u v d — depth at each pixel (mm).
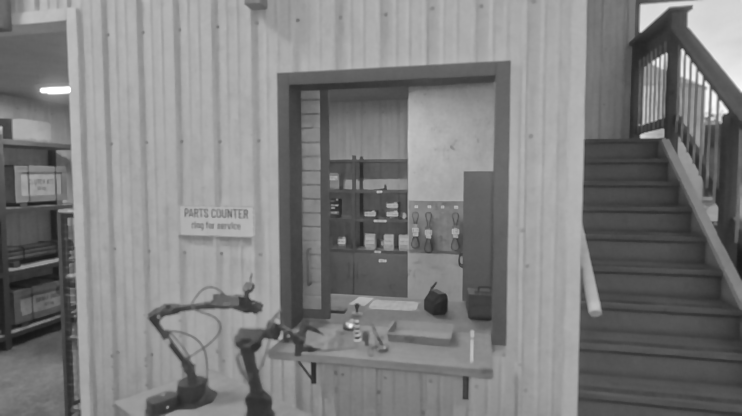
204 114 2567
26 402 3693
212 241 2600
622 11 5172
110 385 2806
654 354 2737
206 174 2585
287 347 2244
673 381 2736
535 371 2250
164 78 2610
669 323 2948
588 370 2841
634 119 5106
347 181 5982
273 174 2496
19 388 3938
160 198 2658
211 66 2521
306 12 2402
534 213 2212
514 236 2238
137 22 2611
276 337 1962
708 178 3469
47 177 5317
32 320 5136
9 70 4174
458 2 2233
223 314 2610
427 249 4711
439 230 4673
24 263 5252
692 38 3896
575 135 2131
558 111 2160
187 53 2565
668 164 3965
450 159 4627
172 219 2648
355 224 5547
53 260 5438
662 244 3370
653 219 3594
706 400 2502
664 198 3787
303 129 2612
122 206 2716
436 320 2662
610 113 5256
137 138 2670
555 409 2241
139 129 2642
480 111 4538
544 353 2238
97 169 2741
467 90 4554
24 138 5060
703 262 3318
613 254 3446
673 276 3147
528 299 2240
